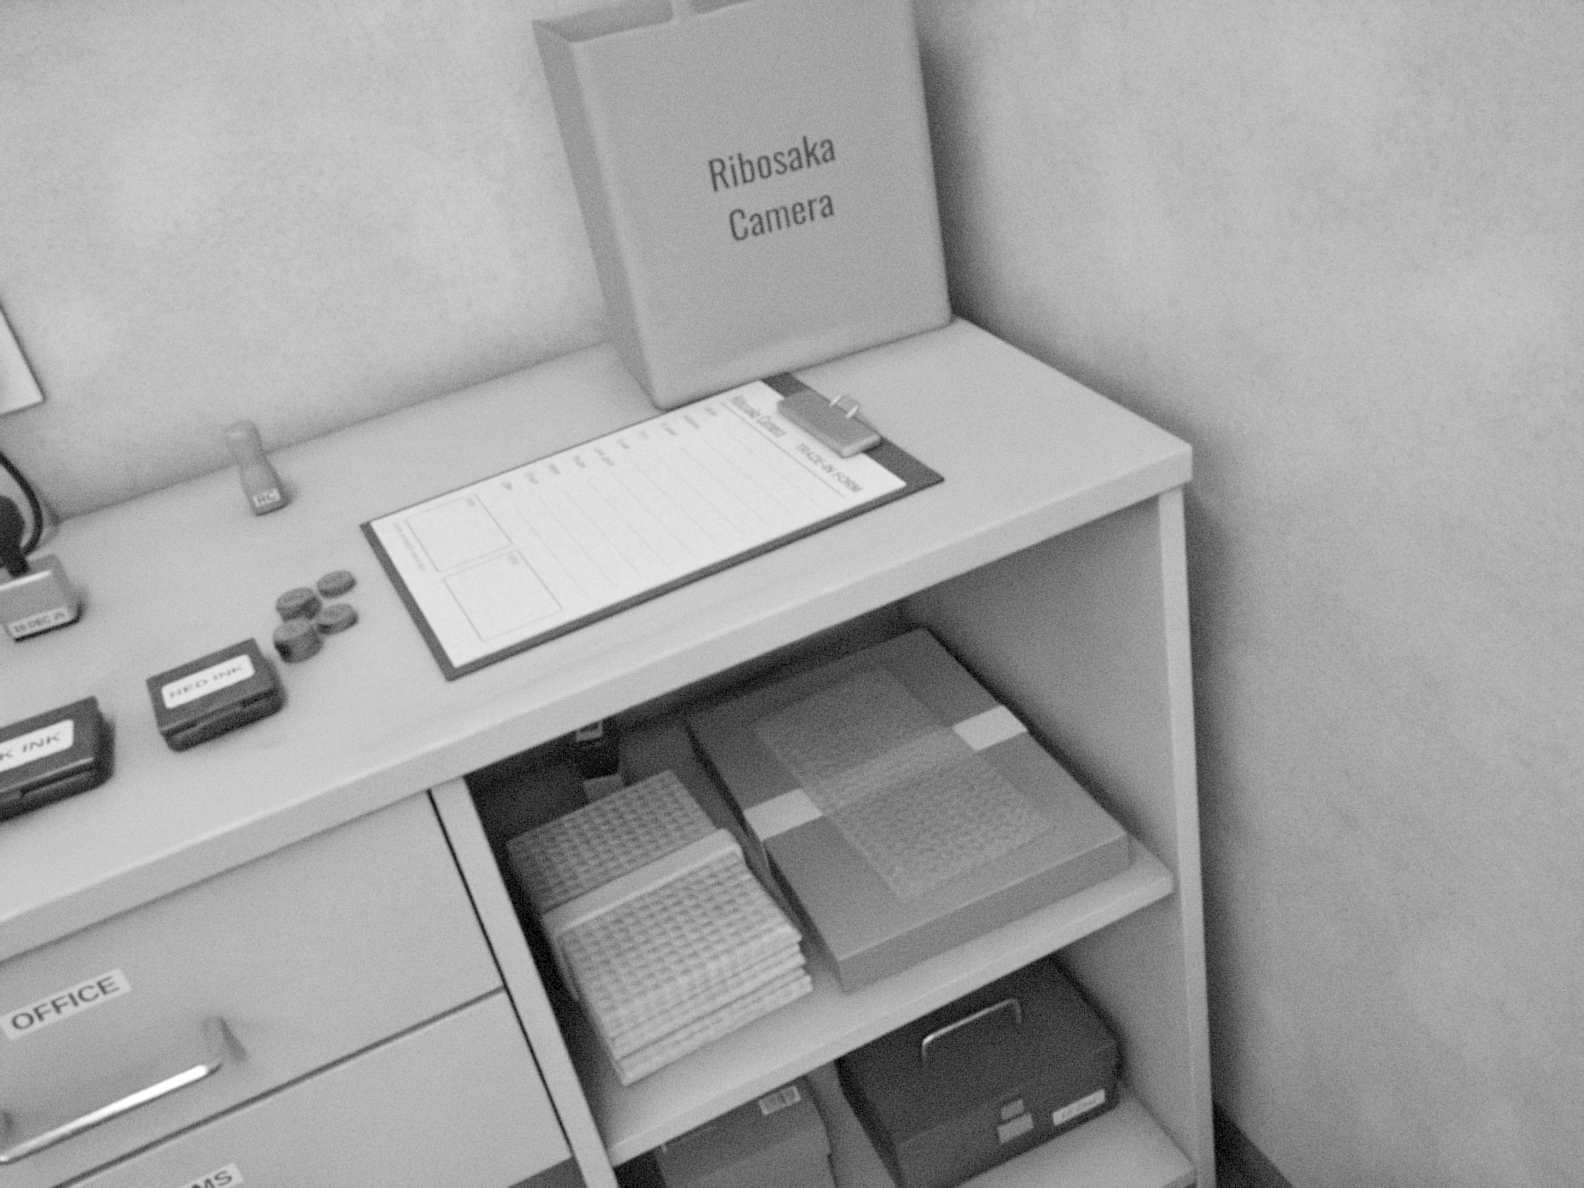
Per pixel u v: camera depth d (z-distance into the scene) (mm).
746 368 1078
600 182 995
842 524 893
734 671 1389
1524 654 769
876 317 1092
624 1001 991
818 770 1211
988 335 1086
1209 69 826
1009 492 891
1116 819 1157
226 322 1084
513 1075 908
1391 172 730
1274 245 830
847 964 1040
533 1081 916
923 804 1155
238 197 1052
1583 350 665
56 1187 813
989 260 1139
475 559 926
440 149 1095
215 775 785
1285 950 1112
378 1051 858
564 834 1146
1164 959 1171
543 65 1049
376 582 932
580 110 985
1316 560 901
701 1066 1023
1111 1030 1332
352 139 1067
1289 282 830
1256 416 903
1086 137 959
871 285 1079
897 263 1077
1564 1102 874
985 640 1266
